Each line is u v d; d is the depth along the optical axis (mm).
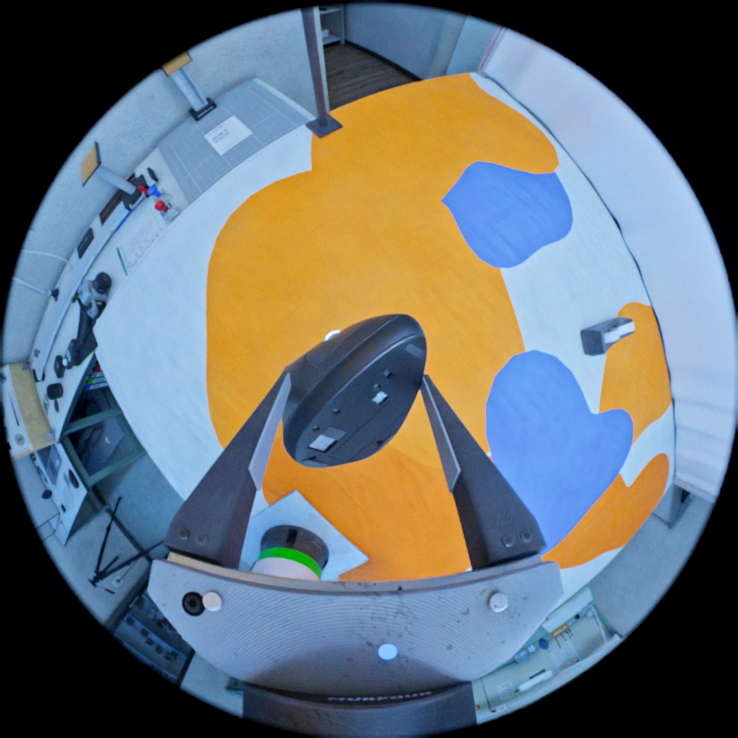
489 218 450
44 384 533
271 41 329
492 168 437
